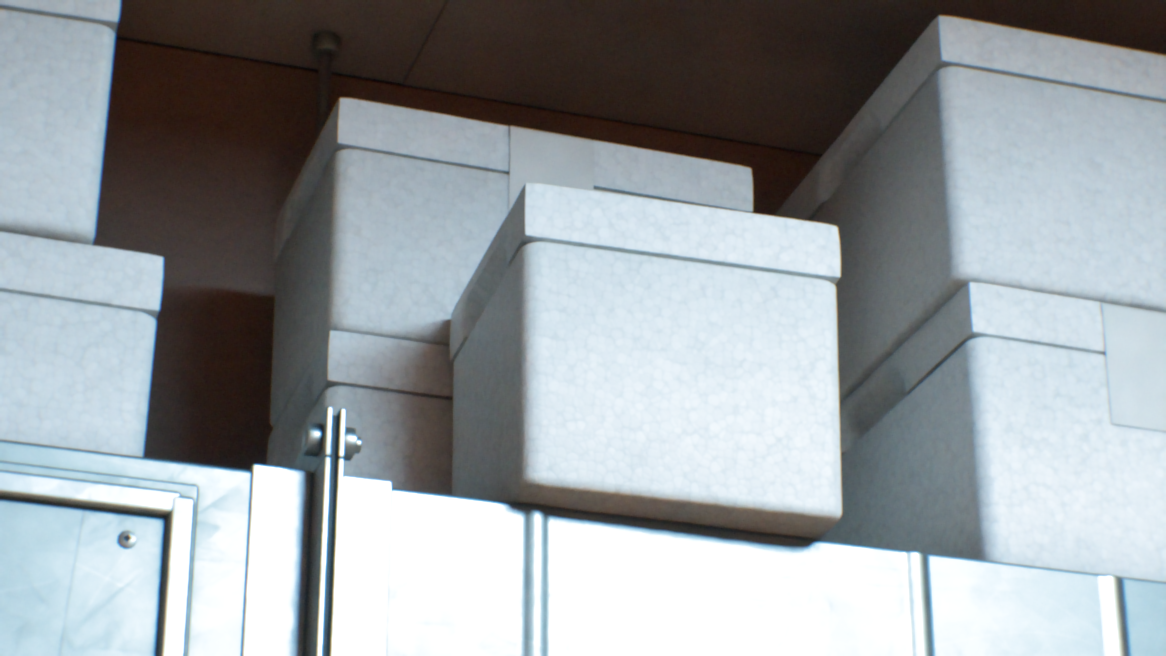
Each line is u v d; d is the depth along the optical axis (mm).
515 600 1184
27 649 1099
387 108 1421
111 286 1225
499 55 1676
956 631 1251
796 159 1784
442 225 1403
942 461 1354
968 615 1257
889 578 1251
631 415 1215
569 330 1224
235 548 1152
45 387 1195
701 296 1252
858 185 1495
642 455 1208
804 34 1654
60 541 1123
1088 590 1284
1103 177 1406
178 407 1564
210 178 1634
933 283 1378
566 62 1684
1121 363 1363
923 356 1392
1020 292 1361
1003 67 1415
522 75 1698
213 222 1622
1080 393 1347
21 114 1239
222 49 1669
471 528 1192
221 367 1584
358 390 1348
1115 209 1400
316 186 1439
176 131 1640
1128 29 1649
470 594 1179
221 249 1616
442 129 1427
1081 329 1363
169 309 1588
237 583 1145
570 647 1183
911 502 1384
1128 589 1292
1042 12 1631
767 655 1213
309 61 1683
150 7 1625
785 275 1271
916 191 1415
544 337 1218
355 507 1176
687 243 1261
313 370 1379
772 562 1234
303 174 1476
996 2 1621
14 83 1244
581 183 1442
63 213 1224
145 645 1116
